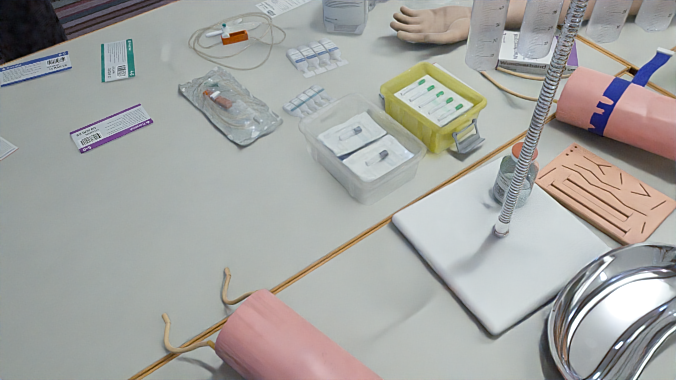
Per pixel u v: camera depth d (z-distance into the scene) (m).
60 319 0.720
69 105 0.996
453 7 1.085
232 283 0.749
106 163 0.900
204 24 1.155
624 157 0.883
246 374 0.609
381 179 0.848
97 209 0.838
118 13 2.543
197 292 0.741
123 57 1.082
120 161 0.903
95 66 1.070
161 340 0.697
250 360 0.598
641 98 0.834
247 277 0.754
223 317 0.716
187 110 0.981
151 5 2.582
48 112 0.985
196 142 0.927
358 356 0.678
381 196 0.842
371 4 1.163
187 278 0.756
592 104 0.857
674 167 0.867
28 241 0.802
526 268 0.728
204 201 0.844
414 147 0.908
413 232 0.770
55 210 0.839
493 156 0.892
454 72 1.033
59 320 0.719
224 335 0.609
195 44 1.110
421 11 1.087
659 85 0.995
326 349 0.601
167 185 0.866
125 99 1.004
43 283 0.756
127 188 0.864
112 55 1.087
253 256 0.776
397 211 0.823
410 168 0.878
